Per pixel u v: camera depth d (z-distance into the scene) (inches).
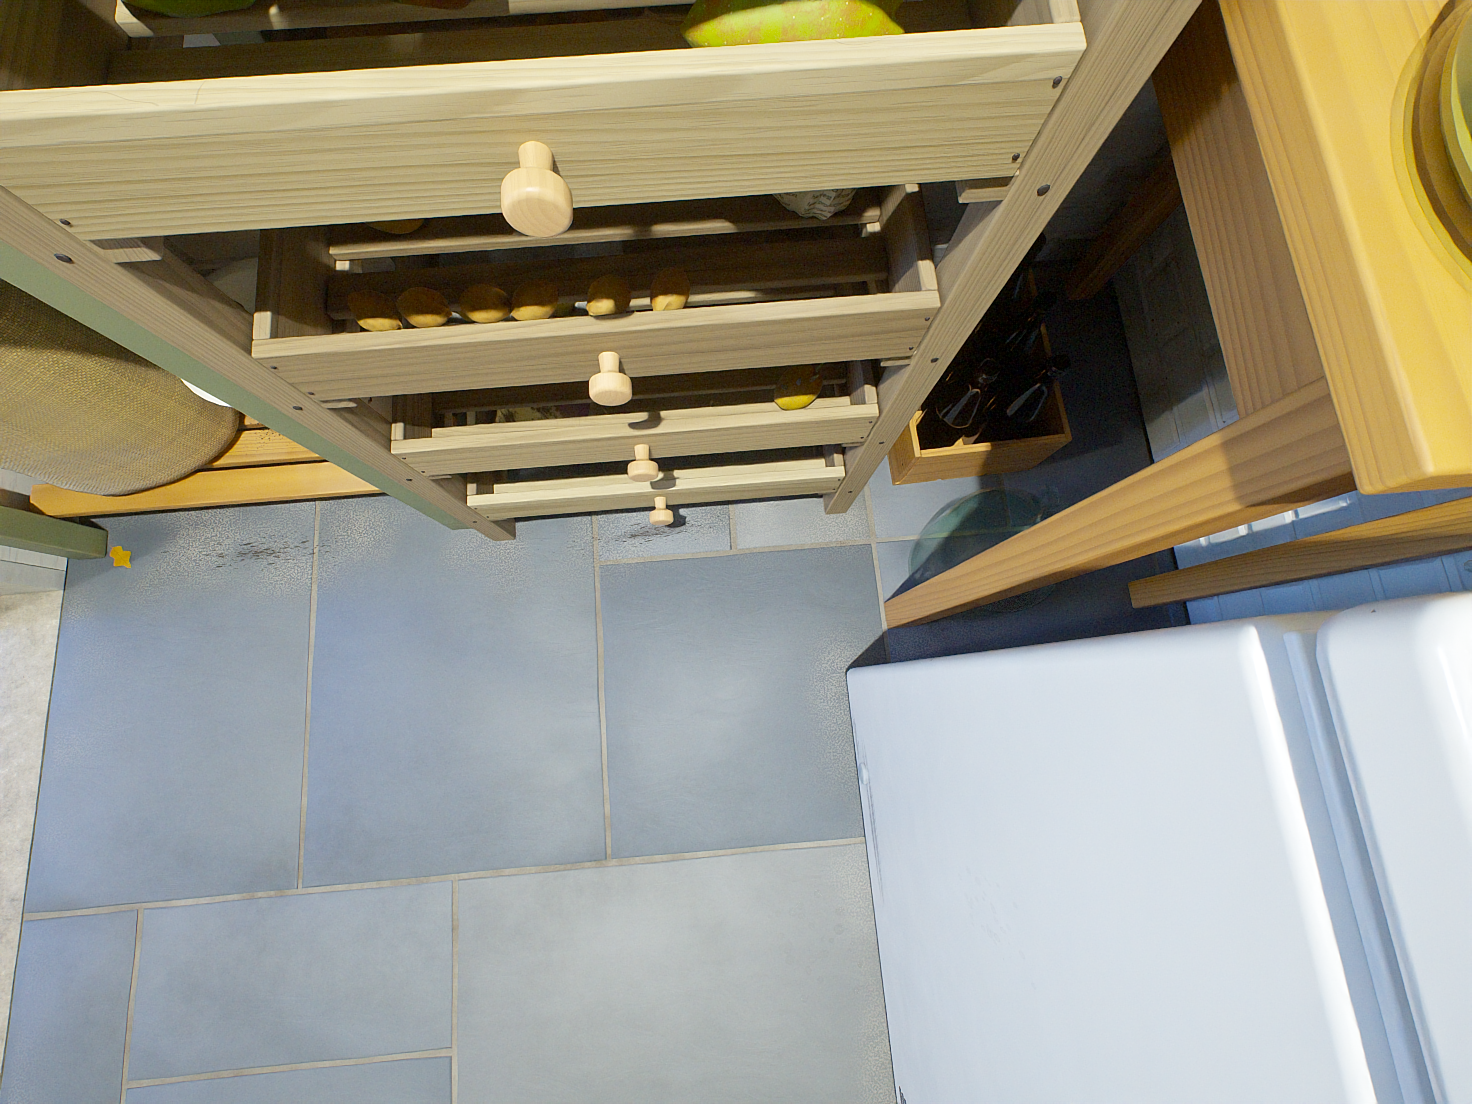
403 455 25.32
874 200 21.49
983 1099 19.98
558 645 39.02
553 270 20.93
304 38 20.75
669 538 40.38
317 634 39.12
